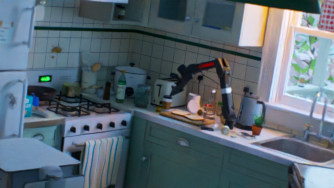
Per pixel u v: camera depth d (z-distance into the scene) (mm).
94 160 4076
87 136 4076
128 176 4512
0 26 3289
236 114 4628
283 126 4407
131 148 4481
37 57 4424
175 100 4629
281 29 4352
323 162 4061
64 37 4580
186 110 4640
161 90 4580
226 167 4006
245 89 4529
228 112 4152
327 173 2963
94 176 4099
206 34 4371
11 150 3197
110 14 4450
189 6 4444
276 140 4136
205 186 4122
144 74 4778
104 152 4125
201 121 4269
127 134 4383
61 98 4520
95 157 4076
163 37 4996
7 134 3491
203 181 4130
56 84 4544
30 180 3001
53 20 4461
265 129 4399
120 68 4780
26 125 3665
